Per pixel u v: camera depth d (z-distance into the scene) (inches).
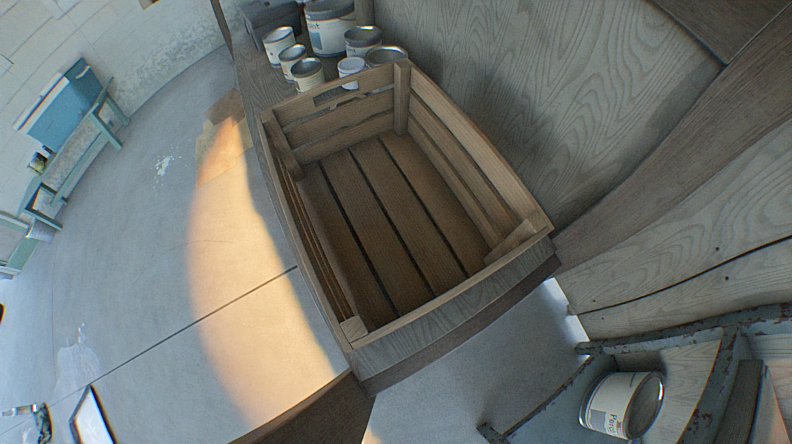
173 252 27.98
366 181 22.89
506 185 14.55
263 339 24.63
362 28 26.15
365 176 23.08
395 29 28.53
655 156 8.54
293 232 12.35
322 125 19.59
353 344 10.45
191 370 22.03
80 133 28.12
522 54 15.80
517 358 24.06
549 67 14.38
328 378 23.40
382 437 20.88
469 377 23.50
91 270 25.09
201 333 24.18
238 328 24.89
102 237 28.18
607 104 11.67
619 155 12.70
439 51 24.37
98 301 22.94
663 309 11.62
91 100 21.53
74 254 25.78
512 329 25.33
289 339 24.82
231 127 36.03
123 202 31.27
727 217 4.95
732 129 2.94
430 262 19.75
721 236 5.57
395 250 20.09
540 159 20.55
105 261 26.32
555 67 13.90
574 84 13.31
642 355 14.29
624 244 15.01
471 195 19.30
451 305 18.98
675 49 4.59
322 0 26.07
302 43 32.80
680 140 6.37
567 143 16.85
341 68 25.12
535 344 24.54
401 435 21.00
